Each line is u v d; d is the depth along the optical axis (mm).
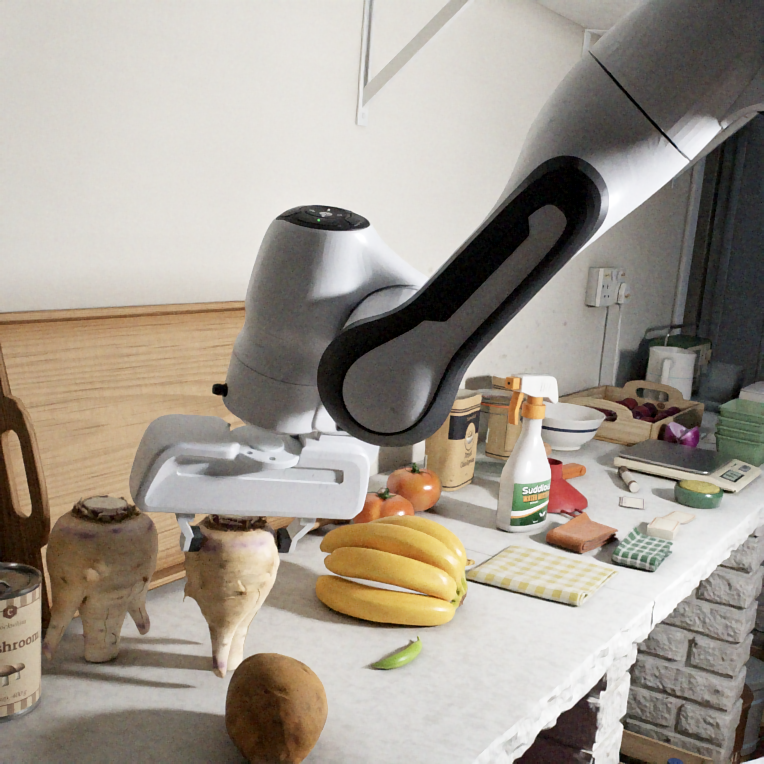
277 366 807
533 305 2074
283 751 775
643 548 1392
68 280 1060
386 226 1555
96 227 1079
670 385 2408
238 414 829
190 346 1210
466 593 1166
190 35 1142
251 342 811
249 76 1236
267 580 925
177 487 847
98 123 1056
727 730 2035
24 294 1017
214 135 1204
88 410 1076
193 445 825
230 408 833
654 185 750
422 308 714
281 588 1160
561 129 717
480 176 1781
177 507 857
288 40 1285
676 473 1822
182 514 871
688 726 2067
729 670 2012
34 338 1023
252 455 857
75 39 1013
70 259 1057
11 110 966
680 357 2395
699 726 2057
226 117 1215
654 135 719
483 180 1793
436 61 1590
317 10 1322
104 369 1097
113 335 1111
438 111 1622
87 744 810
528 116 1897
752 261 3920
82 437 1067
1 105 956
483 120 1753
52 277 1042
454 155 1691
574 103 721
